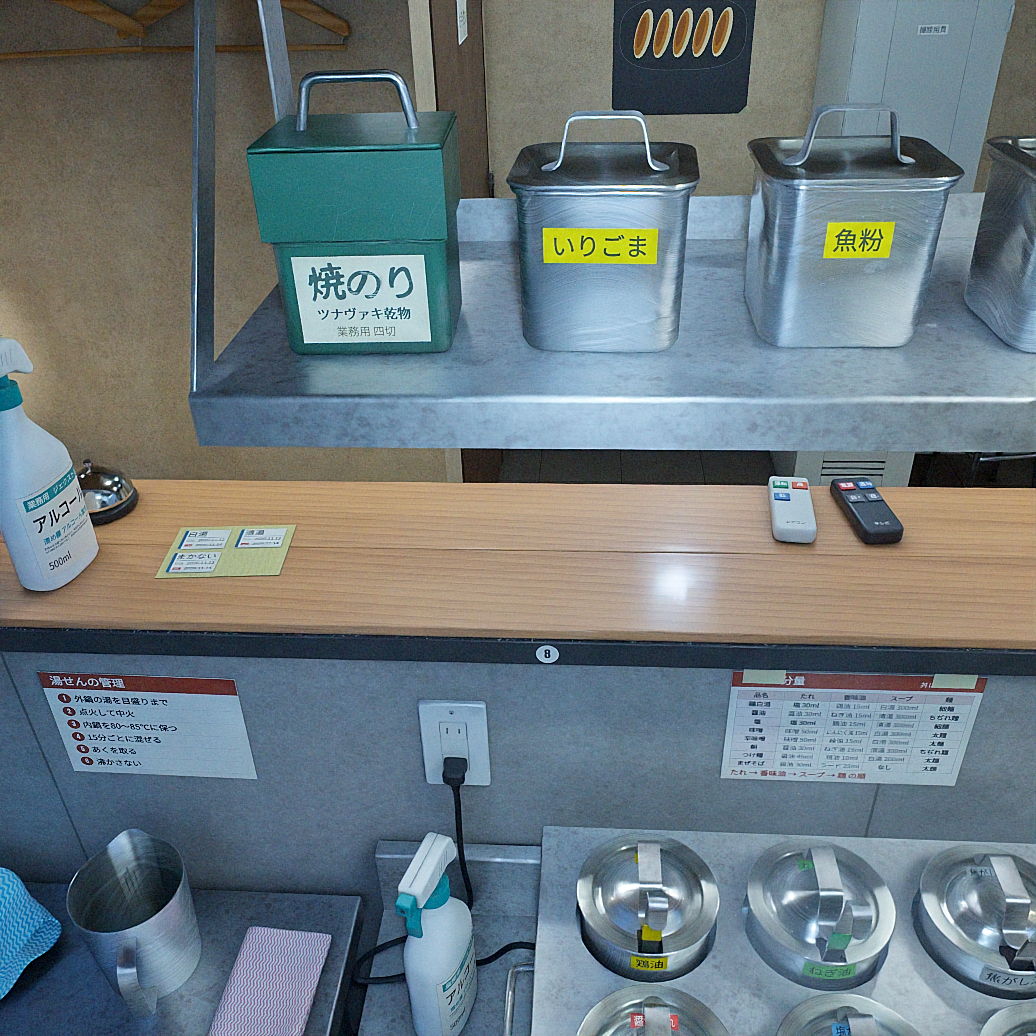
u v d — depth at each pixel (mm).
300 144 479
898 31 2493
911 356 516
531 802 1068
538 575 992
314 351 537
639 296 507
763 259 514
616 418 493
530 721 1001
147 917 1143
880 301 507
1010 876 858
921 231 486
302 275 513
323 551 1040
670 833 1006
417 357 535
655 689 965
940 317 560
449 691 986
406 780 1063
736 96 3016
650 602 949
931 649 897
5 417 918
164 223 2002
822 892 852
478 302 604
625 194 476
